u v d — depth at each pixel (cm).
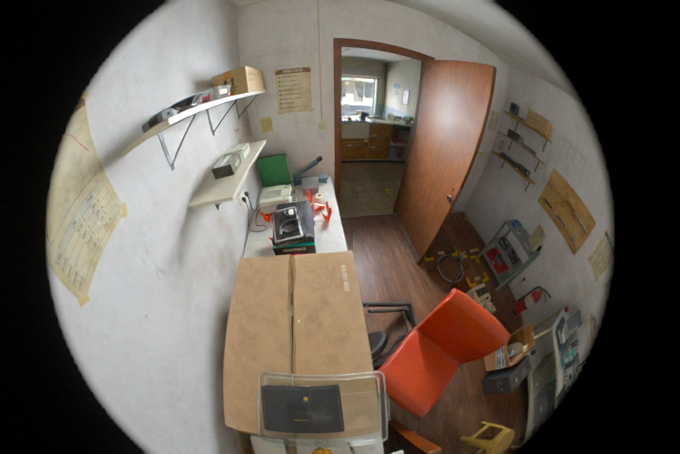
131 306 23.0
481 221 208.2
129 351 15.8
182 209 54.0
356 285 71.4
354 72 370.8
